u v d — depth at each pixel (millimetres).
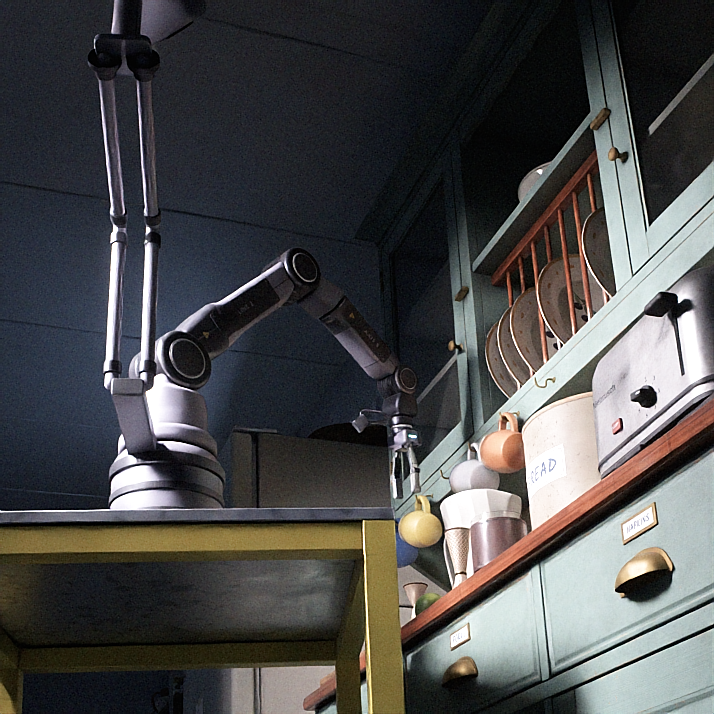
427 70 2533
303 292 1866
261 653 1784
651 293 1566
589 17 1780
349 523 1294
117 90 2507
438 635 1720
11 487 4667
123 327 3519
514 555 1445
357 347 1964
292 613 1651
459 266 2224
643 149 1678
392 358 1997
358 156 2813
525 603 1452
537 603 1420
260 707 2372
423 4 2336
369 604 1265
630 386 1273
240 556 1278
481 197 2244
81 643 1730
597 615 1284
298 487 2557
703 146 1678
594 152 1830
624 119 1660
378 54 2472
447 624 1683
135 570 1411
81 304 3368
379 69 2509
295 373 3895
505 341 2050
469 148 2274
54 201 2867
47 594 1480
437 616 1673
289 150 2769
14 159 2701
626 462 1212
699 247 1463
